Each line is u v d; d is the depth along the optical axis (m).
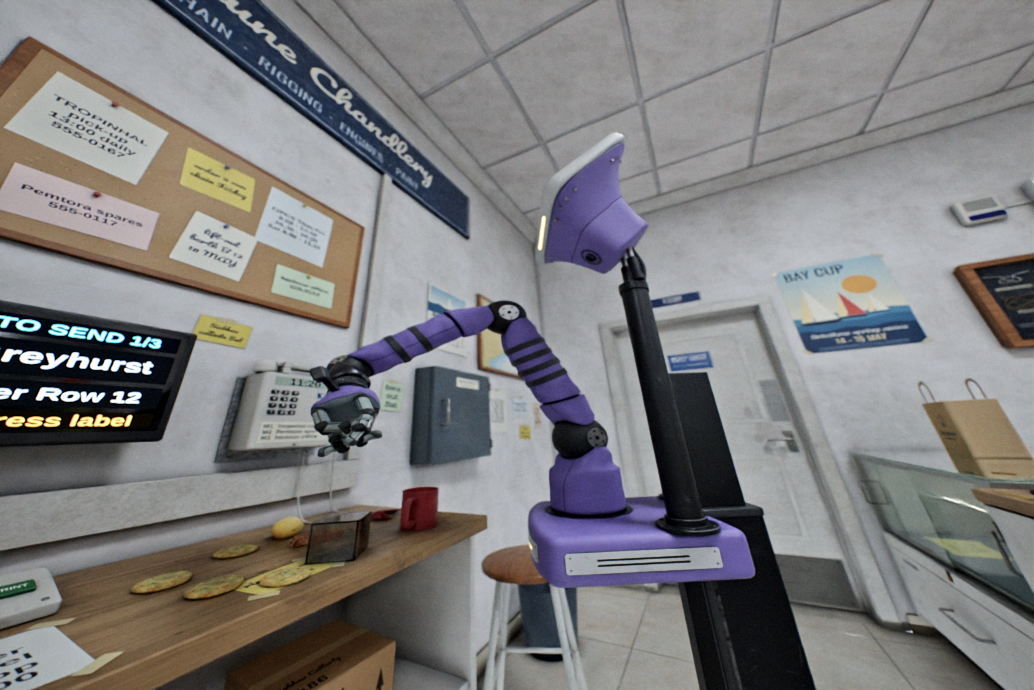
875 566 1.567
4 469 0.548
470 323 0.686
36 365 0.531
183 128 0.872
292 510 0.893
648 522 0.554
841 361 1.876
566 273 2.877
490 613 1.456
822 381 1.884
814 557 1.747
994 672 1.047
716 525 0.505
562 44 1.565
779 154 2.266
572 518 0.596
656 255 2.569
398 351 0.636
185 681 0.645
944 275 1.805
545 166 2.289
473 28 1.496
